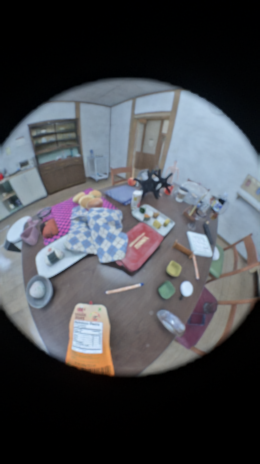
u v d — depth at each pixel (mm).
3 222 1188
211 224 513
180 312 195
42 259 258
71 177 2183
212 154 931
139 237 323
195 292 235
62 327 140
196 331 267
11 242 430
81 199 447
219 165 938
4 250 806
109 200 572
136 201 470
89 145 2171
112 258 271
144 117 1352
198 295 227
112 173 1061
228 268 974
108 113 1688
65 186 2196
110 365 77
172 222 455
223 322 462
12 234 454
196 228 465
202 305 372
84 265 285
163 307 210
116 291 236
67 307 185
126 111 1427
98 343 115
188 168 1390
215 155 902
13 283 578
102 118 1734
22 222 553
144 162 3880
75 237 304
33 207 1629
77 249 280
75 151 2027
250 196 718
